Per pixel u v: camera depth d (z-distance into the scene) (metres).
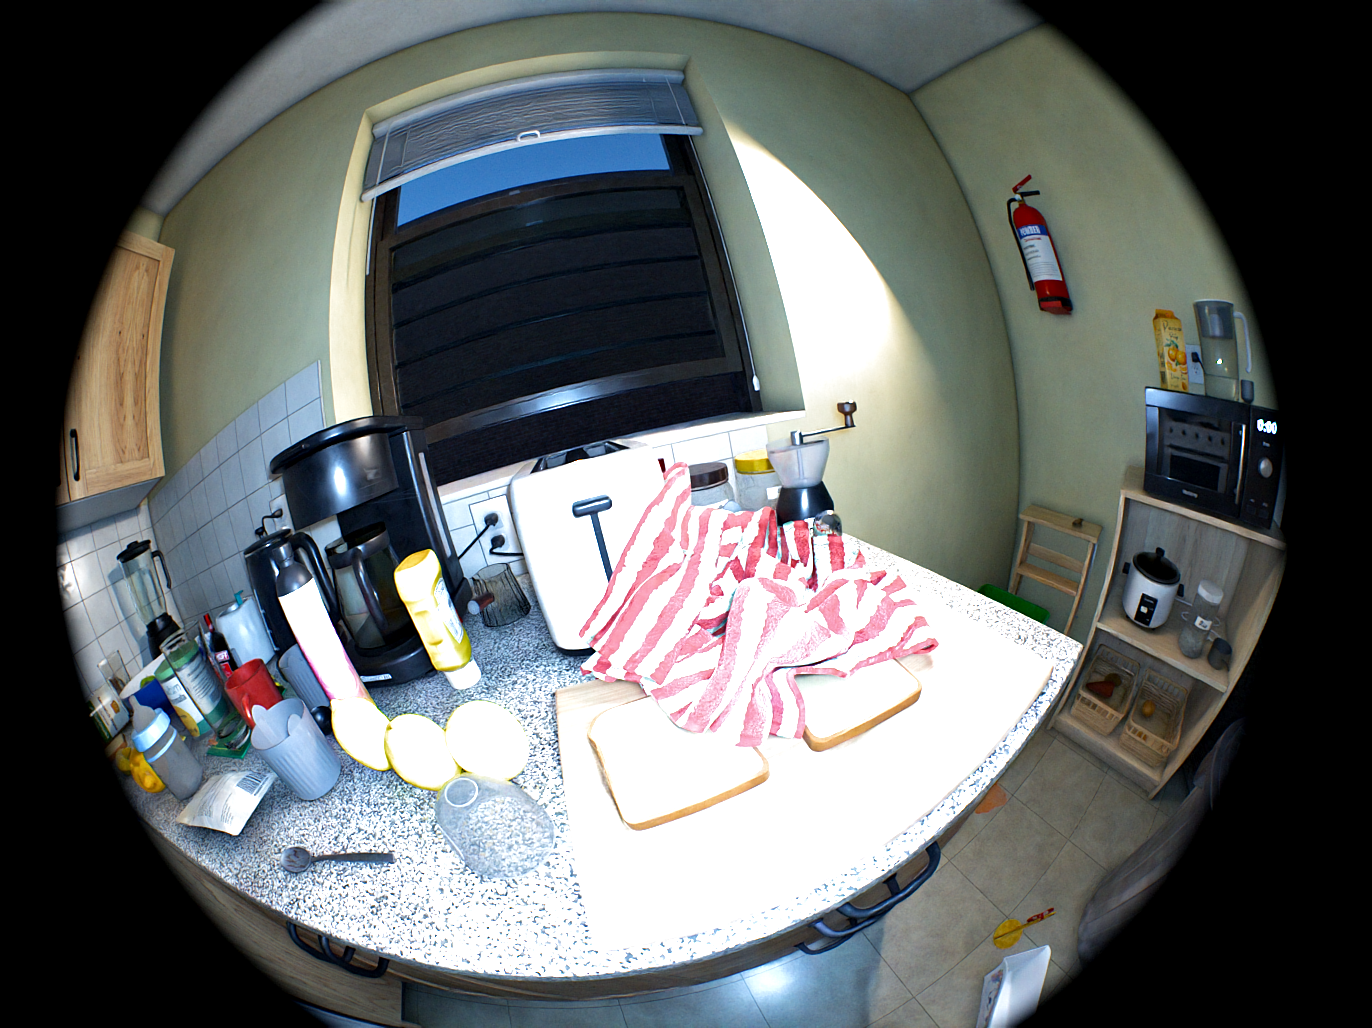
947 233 0.774
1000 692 0.174
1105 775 0.298
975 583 1.091
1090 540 0.674
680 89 0.566
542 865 0.149
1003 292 0.866
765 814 0.164
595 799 0.193
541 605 0.382
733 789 0.180
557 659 0.391
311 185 0.294
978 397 0.914
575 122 0.554
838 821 0.143
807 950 0.252
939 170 0.721
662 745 0.223
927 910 0.342
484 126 0.476
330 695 0.239
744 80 0.509
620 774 0.202
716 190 0.725
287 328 0.401
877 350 0.768
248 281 0.303
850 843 0.126
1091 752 0.414
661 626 0.314
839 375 0.752
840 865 0.114
